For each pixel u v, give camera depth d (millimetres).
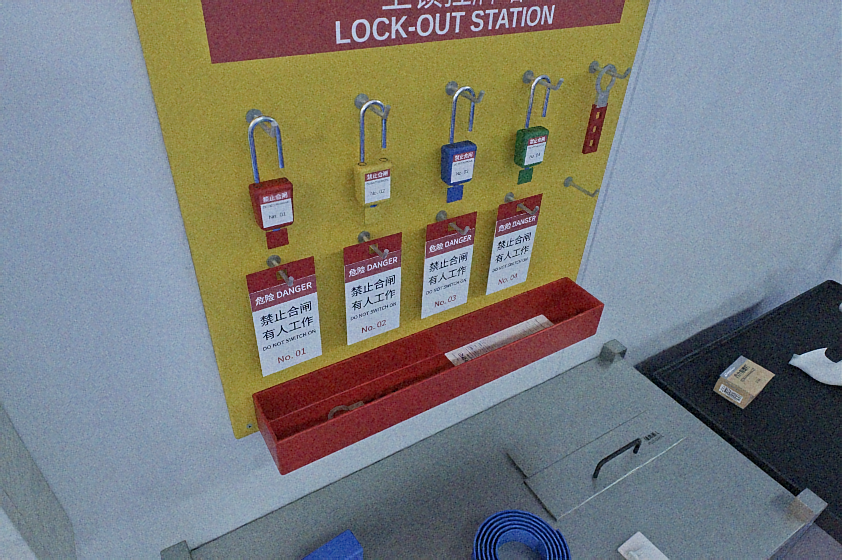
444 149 619
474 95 596
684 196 1026
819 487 957
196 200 524
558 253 886
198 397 667
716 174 1046
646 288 1142
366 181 572
